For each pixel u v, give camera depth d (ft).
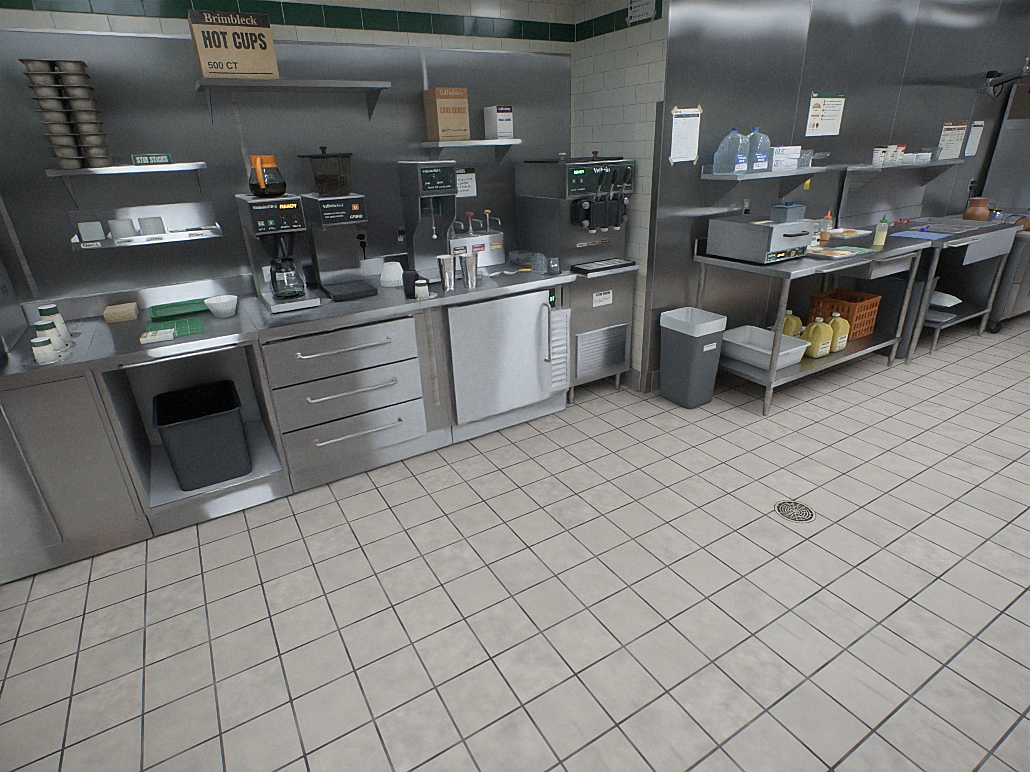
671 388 11.994
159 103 8.646
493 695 5.829
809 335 12.043
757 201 12.392
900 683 5.780
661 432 10.893
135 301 9.217
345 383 8.958
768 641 6.319
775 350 10.756
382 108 10.317
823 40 11.808
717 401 12.068
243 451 8.767
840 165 13.494
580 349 11.527
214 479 8.676
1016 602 6.700
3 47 7.602
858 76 12.765
